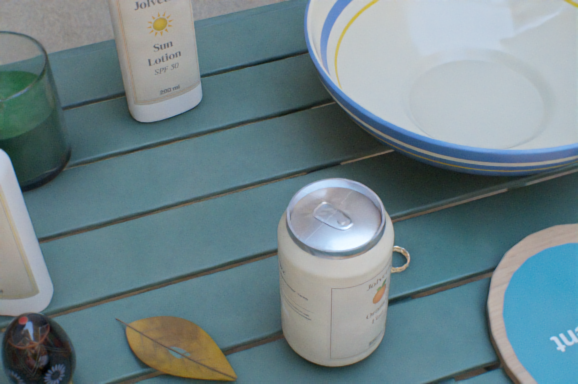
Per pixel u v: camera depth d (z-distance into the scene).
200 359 0.597
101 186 0.701
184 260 0.652
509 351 0.585
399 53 0.766
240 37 0.817
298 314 0.552
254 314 0.620
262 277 0.640
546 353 0.582
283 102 0.759
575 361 0.577
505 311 0.604
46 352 0.536
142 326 0.612
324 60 0.701
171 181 0.703
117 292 0.636
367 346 0.574
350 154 0.718
